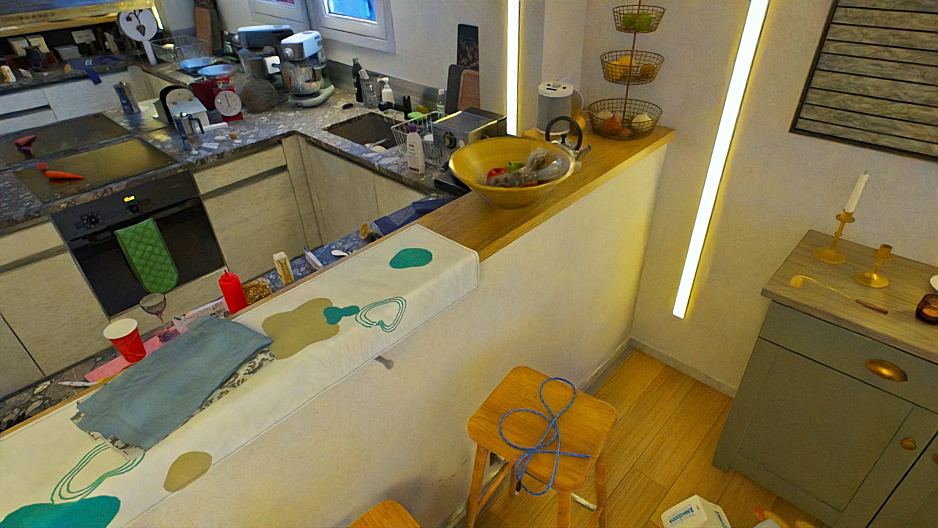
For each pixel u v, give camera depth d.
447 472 1.824
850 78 1.623
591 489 2.115
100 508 0.887
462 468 1.898
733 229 2.117
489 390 1.824
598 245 2.034
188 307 2.925
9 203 2.317
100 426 0.932
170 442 0.945
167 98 2.952
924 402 1.500
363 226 2.010
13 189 2.429
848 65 1.613
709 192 2.112
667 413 2.410
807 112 1.738
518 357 1.892
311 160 3.029
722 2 1.793
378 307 1.233
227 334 1.119
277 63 3.364
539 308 1.867
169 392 1.001
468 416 1.783
